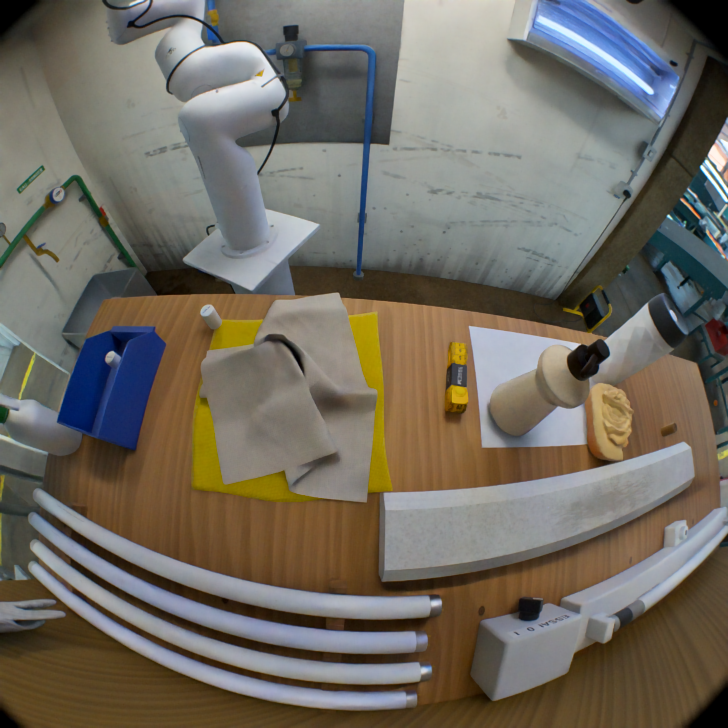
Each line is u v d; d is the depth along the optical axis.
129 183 0.946
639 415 0.331
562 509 0.236
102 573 0.184
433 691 0.176
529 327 0.393
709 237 1.792
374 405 0.326
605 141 0.576
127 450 0.291
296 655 0.202
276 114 0.291
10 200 0.389
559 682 0.131
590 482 0.247
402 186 1.076
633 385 0.356
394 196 1.131
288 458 0.291
